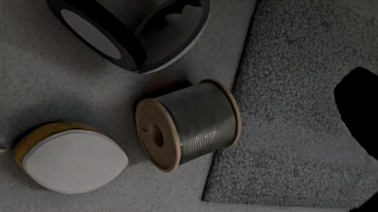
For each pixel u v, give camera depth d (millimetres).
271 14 424
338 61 495
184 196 415
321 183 522
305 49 460
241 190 448
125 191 378
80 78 335
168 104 337
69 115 336
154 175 391
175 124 332
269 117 449
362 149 559
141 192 387
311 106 483
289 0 434
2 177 314
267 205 482
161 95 378
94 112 347
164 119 333
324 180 525
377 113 149
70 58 327
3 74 300
